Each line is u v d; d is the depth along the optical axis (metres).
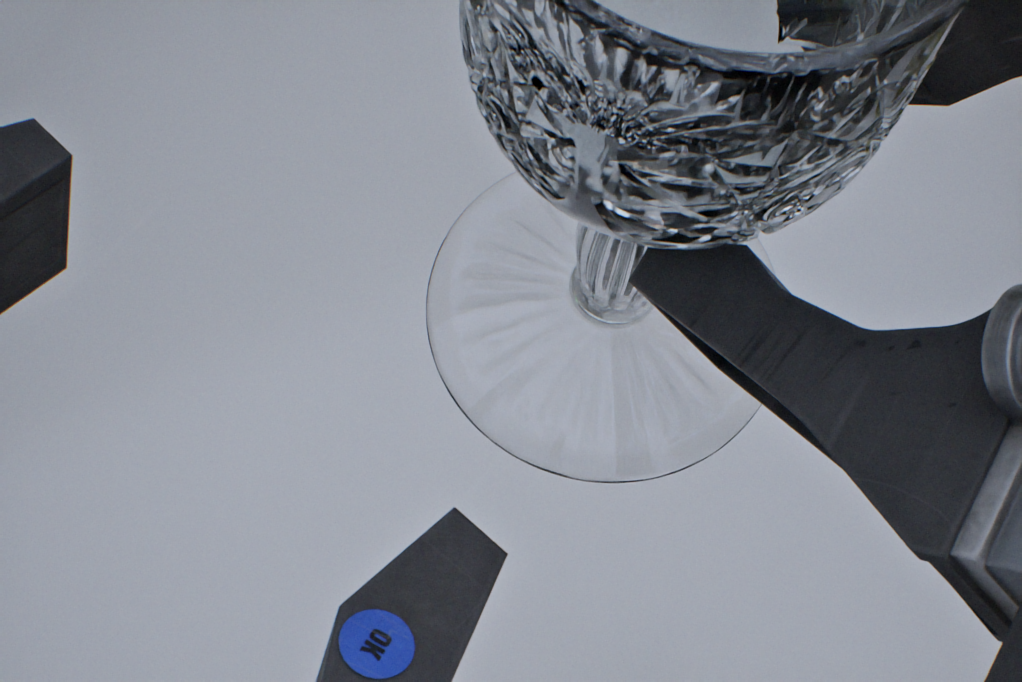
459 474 0.583
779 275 0.603
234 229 0.609
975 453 0.217
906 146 0.618
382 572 0.206
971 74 0.283
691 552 0.575
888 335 0.236
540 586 0.572
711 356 0.287
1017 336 0.207
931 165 0.616
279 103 0.624
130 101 0.625
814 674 0.564
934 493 0.218
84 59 0.631
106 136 0.621
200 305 0.601
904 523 0.218
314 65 0.628
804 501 0.580
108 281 0.604
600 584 0.572
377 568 0.574
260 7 0.636
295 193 0.613
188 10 0.636
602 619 0.569
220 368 0.594
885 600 0.571
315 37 0.632
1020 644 0.209
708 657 0.565
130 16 0.636
